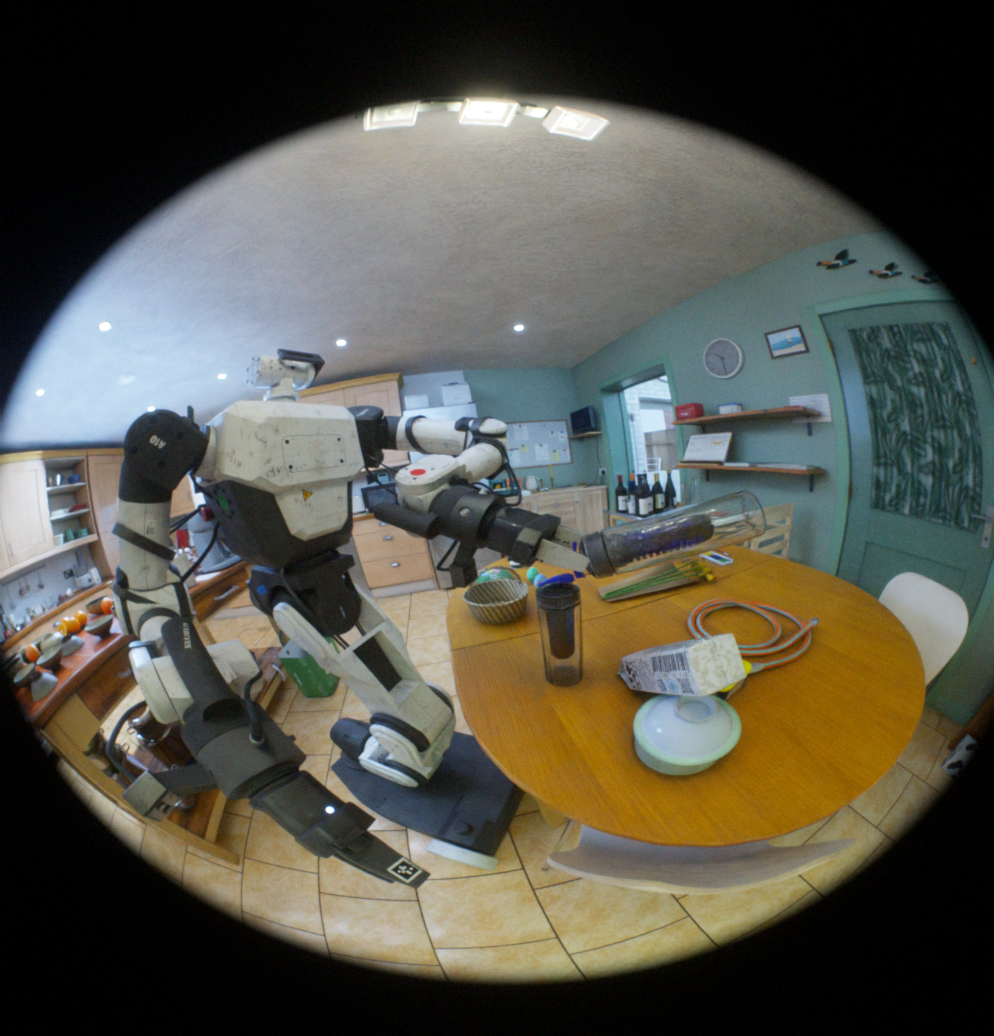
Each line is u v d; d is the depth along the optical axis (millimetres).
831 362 696
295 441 357
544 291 1332
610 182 346
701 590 767
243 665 191
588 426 2890
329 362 1892
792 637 441
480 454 535
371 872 89
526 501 2892
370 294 1103
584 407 2850
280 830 427
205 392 1513
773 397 1118
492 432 570
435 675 1507
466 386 2383
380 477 2764
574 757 329
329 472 425
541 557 361
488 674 552
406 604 2496
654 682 352
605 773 291
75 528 929
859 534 850
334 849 75
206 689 123
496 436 581
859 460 774
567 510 3018
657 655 348
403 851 468
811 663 369
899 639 286
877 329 357
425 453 639
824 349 690
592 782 279
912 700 143
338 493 458
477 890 323
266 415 305
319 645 435
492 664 585
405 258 844
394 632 566
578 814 230
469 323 1720
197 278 383
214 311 683
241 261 444
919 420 394
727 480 1635
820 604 535
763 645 456
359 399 2369
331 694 1313
